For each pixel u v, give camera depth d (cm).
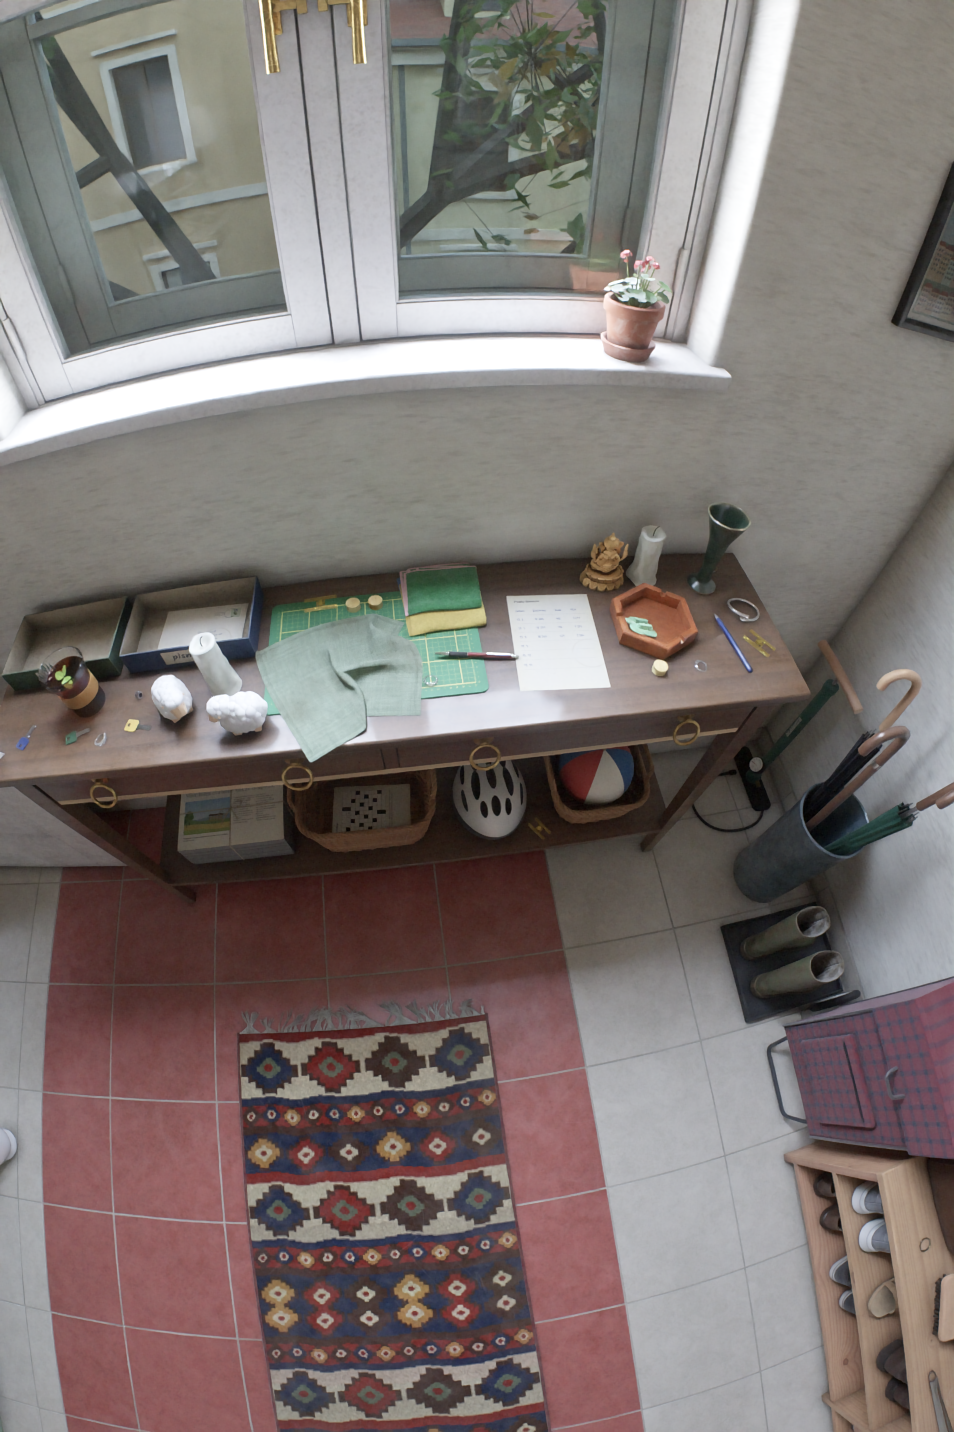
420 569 104.1
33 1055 128.2
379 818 151.3
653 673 92.8
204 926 153.2
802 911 127.3
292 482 85.8
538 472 90.5
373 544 99.4
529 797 156.0
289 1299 99.4
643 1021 140.3
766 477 94.5
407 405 77.4
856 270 60.1
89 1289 94.1
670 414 82.5
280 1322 95.7
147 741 85.2
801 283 62.8
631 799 151.9
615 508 98.7
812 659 149.8
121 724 86.9
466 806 146.1
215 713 80.7
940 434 85.2
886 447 88.4
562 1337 95.2
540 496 94.8
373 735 86.1
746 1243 105.5
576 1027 140.0
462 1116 127.4
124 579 95.7
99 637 97.0
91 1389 77.1
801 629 136.8
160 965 146.3
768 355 73.4
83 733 85.6
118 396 71.3
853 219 53.5
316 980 146.4
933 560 102.3
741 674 92.9
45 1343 82.3
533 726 87.5
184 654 90.8
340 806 153.0
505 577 104.4
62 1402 72.8
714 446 88.2
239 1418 79.0
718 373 74.0
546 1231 111.2
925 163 44.4
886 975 124.5
